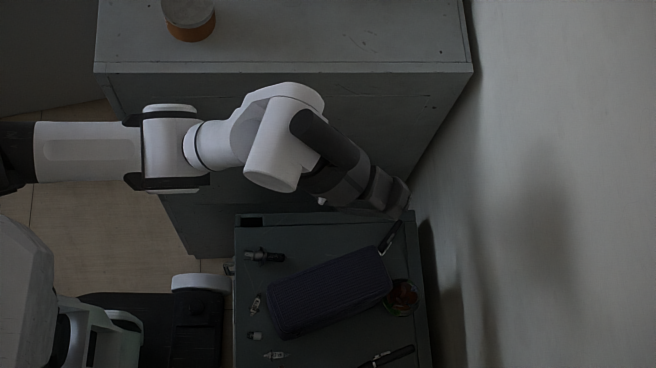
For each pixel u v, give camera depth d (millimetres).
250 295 1259
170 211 1653
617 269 654
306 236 1314
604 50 669
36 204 2199
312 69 999
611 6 654
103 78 973
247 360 1215
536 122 838
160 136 871
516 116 902
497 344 996
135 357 1456
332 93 1068
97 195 2234
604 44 669
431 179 1358
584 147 715
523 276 891
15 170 895
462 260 1161
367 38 1031
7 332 778
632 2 618
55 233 2171
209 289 1991
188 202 1584
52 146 851
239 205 1629
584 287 722
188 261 2187
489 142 1011
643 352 613
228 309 2144
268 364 1217
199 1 958
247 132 788
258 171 686
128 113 1092
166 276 2160
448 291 1253
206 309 1929
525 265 883
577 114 729
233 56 992
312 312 1082
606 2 664
